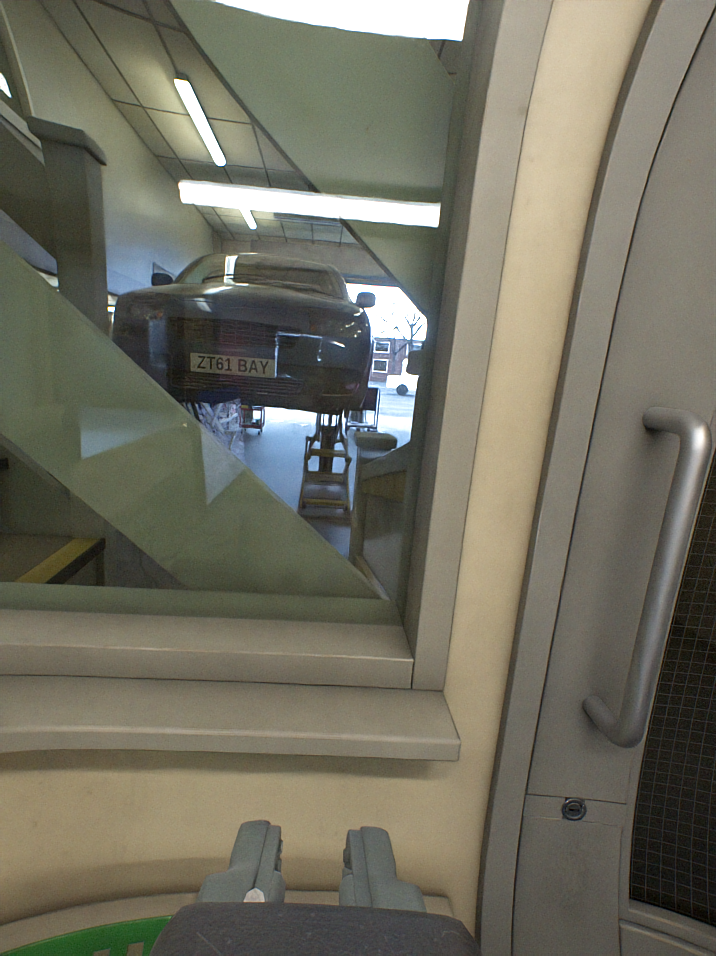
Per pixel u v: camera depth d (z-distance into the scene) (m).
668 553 0.402
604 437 0.442
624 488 0.454
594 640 0.488
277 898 0.105
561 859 0.545
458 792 0.521
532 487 0.448
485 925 0.539
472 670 0.489
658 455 0.448
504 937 0.542
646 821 0.566
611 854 0.545
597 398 0.418
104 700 0.440
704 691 0.532
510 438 0.437
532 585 0.455
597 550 0.467
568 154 0.388
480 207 0.388
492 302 0.405
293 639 0.495
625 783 0.527
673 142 0.392
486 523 0.455
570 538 0.465
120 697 0.445
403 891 0.108
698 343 0.426
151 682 0.468
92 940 0.443
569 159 0.389
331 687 0.479
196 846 0.524
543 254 0.403
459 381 0.418
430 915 0.054
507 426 0.434
